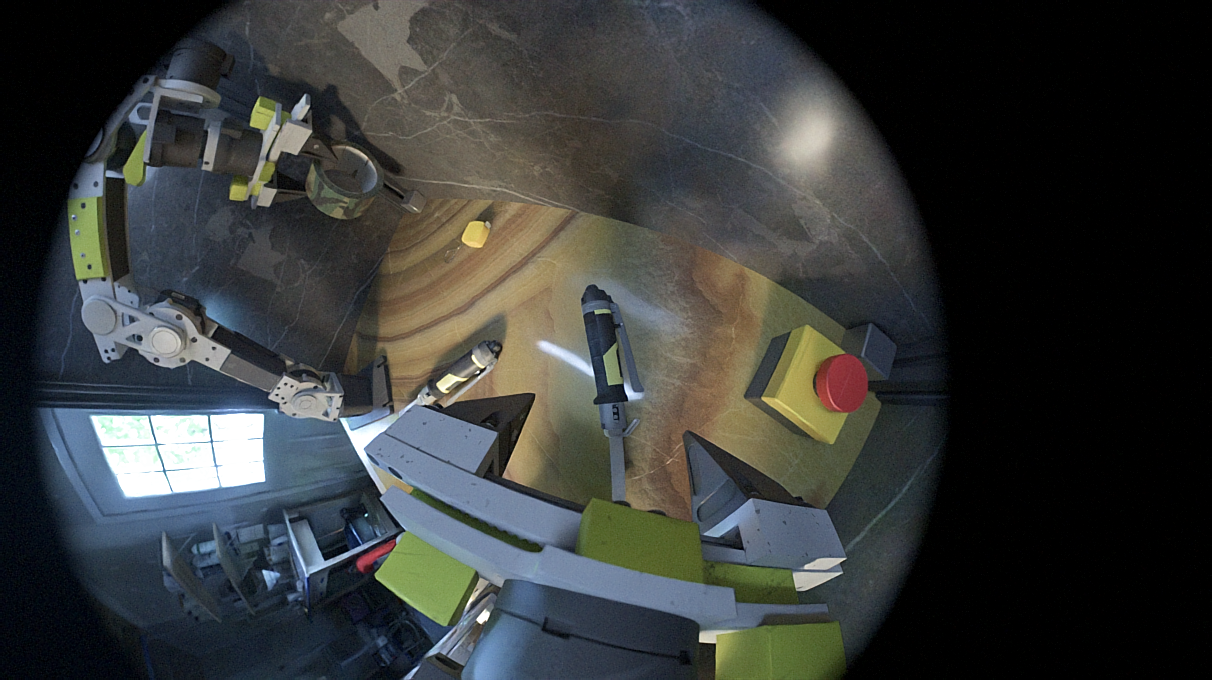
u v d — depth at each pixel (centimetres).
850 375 5.5
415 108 15.4
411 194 38.7
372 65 9.8
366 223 41.0
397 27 6.0
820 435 7.7
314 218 32.9
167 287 17.9
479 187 28.9
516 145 17.3
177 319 13.7
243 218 23.4
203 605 61.1
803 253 8.1
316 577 104.2
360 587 179.1
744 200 9.1
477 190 30.0
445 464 6.8
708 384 16.5
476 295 31.8
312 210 31.7
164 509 51.6
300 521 127.9
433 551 6.5
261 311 34.0
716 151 7.6
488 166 22.7
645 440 19.4
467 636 13.0
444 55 8.6
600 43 5.1
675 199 13.7
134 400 16.3
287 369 32.7
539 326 26.3
